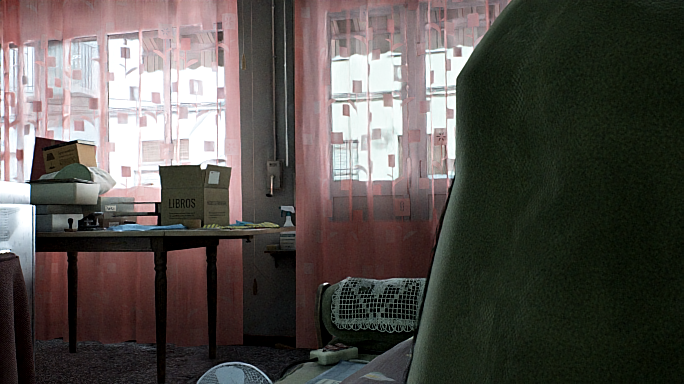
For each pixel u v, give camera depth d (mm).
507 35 220
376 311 1821
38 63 4453
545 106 203
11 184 2779
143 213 3733
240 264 4027
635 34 186
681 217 182
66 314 4278
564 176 201
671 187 182
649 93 182
